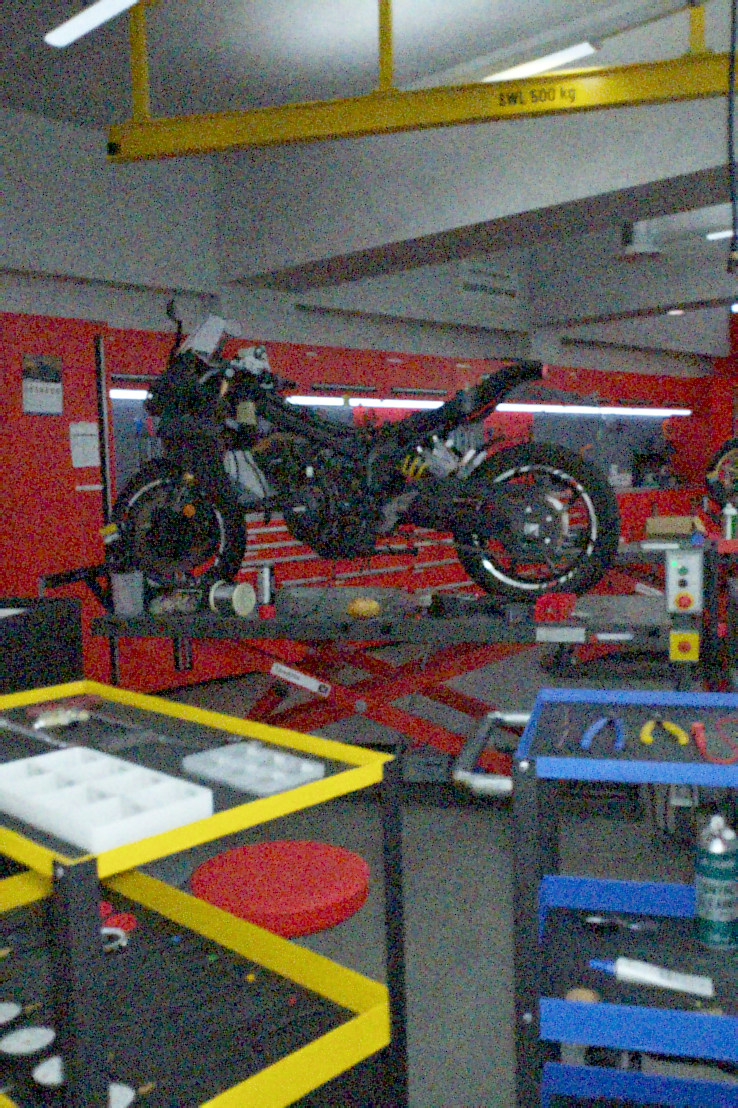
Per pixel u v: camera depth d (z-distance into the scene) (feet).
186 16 13.768
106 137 18.348
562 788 11.858
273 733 4.736
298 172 18.365
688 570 10.268
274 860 6.425
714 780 3.979
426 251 17.683
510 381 12.136
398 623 11.854
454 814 11.914
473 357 26.985
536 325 27.766
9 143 17.070
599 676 19.037
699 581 10.253
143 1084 3.985
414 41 14.785
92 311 18.979
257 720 13.658
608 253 25.768
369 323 24.168
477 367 25.609
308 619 12.252
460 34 14.588
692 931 5.138
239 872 6.242
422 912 9.339
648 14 10.947
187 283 19.711
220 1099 3.623
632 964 4.651
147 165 18.974
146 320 19.814
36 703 5.660
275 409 12.706
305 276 19.693
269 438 12.673
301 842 6.701
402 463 12.839
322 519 12.591
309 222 18.270
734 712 5.038
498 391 12.133
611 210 15.131
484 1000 7.787
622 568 20.599
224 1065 4.096
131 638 18.048
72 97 16.619
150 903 5.607
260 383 13.804
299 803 3.835
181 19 13.855
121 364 18.375
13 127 17.108
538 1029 4.228
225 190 19.845
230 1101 3.656
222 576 13.404
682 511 32.237
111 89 16.317
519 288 27.262
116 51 14.850
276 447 12.648
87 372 17.209
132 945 5.154
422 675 12.379
